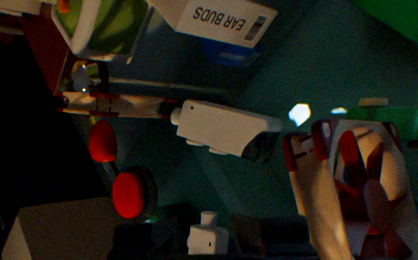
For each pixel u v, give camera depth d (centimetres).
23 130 281.5
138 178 49.6
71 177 210.4
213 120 36.3
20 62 302.0
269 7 30.5
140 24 43.5
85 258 126.4
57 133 269.8
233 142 34.8
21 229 119.7
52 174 205.2
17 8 65.9
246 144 33.6
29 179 196.3
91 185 214.2
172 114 41.4
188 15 27.3
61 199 199.1
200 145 39.8
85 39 41.9
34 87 288.2
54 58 67.5
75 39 42.2
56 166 277.0
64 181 206.5
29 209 124.0
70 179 209.3
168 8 28.1
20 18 76.7
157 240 17.9
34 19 71.2
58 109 45.5
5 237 173.1
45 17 67.2
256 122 32.3
